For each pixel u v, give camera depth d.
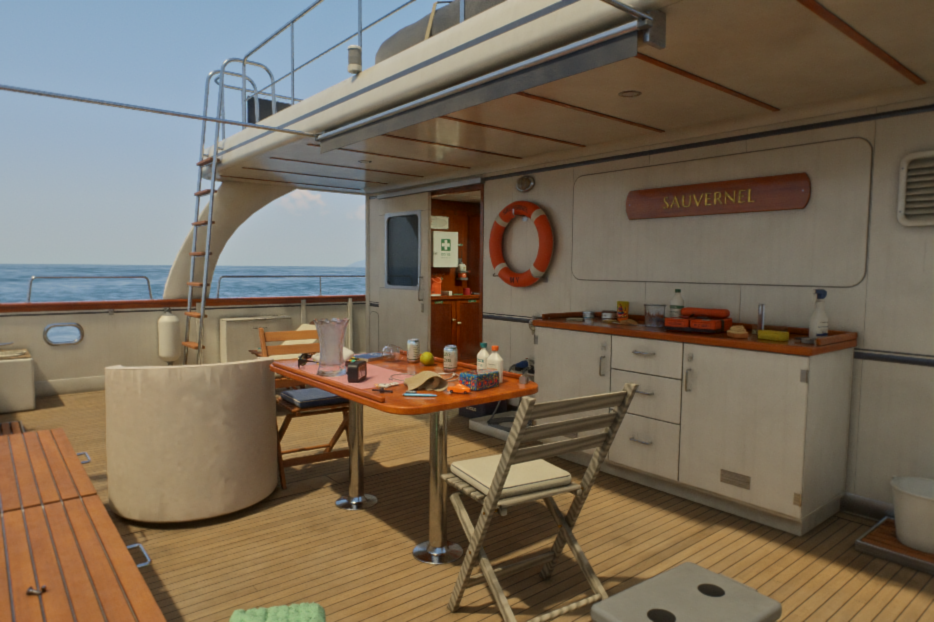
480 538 1.988
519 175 4.811
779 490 2.790
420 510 3.070
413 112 2.975
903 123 2.822
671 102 3.111
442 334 6.848
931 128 2.739
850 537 2.792
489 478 2.086
